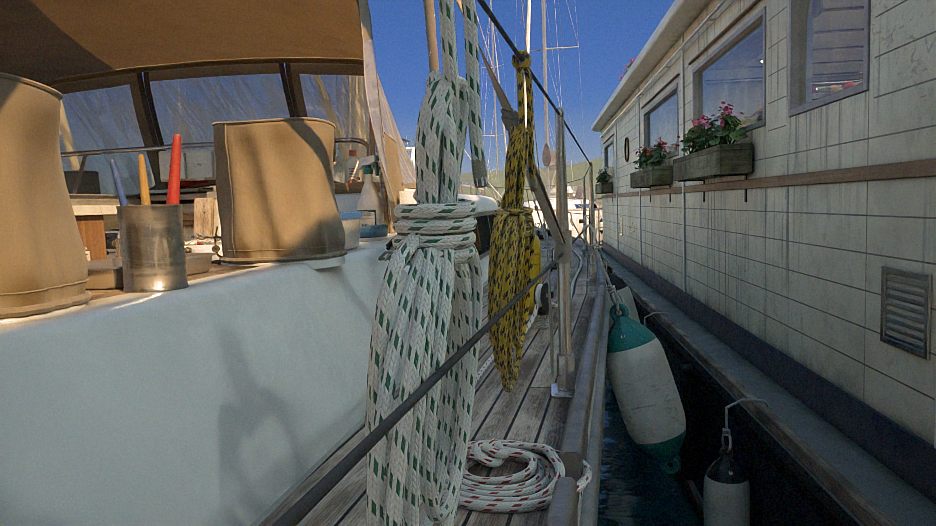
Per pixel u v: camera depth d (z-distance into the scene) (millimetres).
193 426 735
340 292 1233
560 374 1252
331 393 1076
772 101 3054
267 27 2747
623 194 8504
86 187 3203
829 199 2483
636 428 2332
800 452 2162
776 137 3017
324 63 3111
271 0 2487
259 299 950
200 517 703
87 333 631
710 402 3349
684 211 4958
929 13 1821
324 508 810
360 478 897
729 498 2605
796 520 2233
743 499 2608
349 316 1240
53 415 569
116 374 650
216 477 746
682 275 5121
